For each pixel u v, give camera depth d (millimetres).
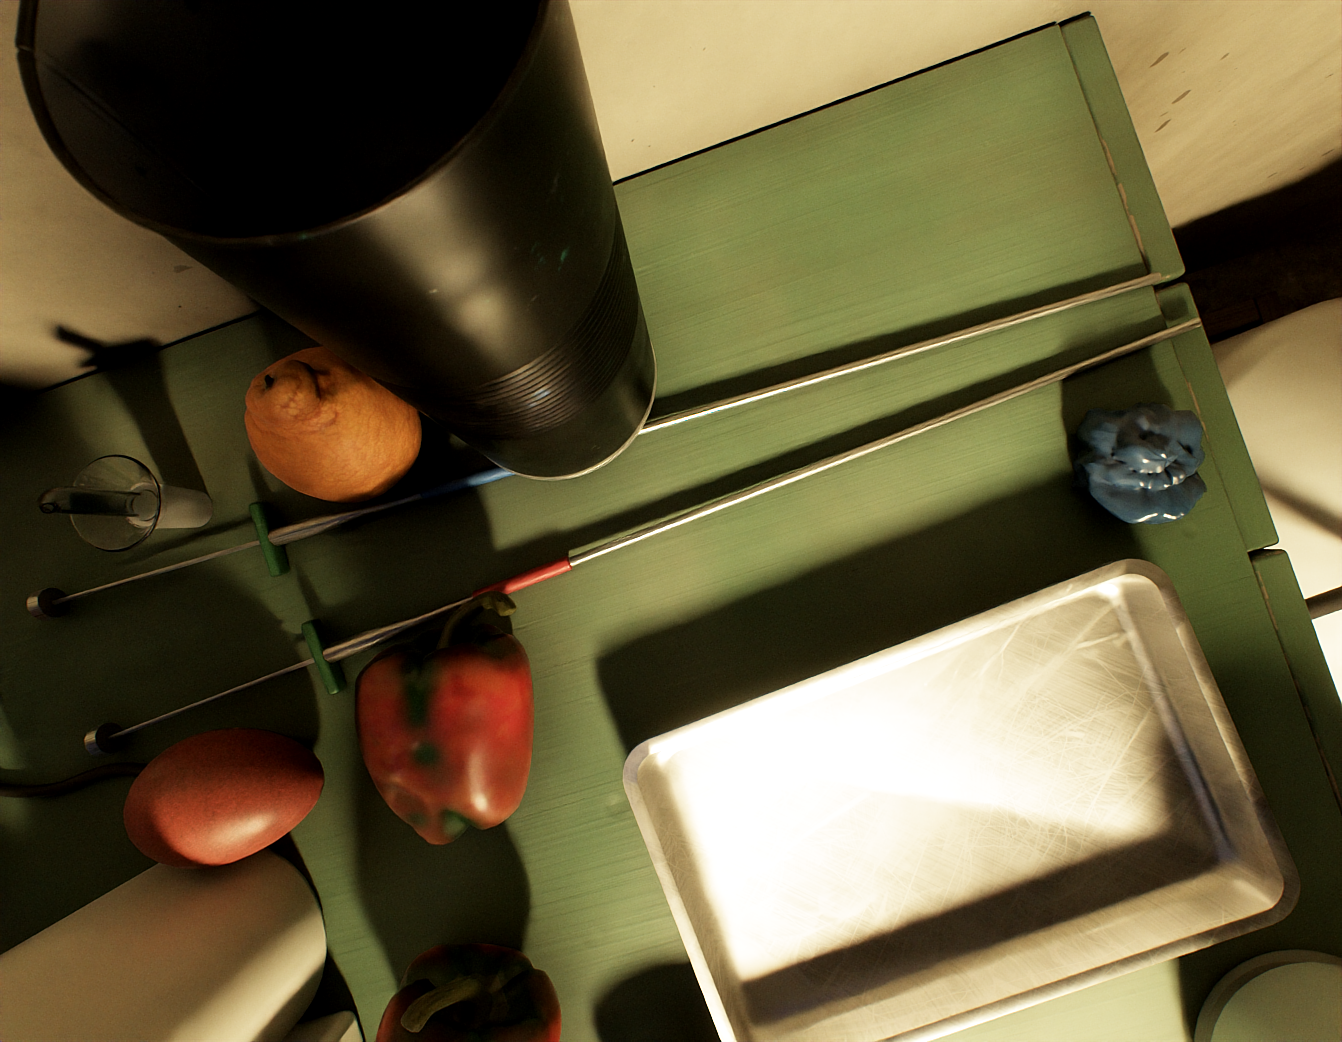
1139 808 288
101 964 231
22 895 333
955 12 276
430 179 107
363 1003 318
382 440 273
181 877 284
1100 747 289
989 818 293
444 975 279
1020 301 300
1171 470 269
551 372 193
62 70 124
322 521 313
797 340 308
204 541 329
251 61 164
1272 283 1063
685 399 311
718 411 305
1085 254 298
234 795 272
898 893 295
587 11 219
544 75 116
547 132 124
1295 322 606
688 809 303
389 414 274
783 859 299
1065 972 271
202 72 155
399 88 195
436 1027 252
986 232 302
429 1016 241
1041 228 300
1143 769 288
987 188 302
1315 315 601
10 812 334
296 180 191
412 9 172
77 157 117
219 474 329
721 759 302
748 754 302
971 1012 271
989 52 303
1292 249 1061
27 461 337
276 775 283
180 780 269
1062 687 291
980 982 281
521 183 125
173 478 331
